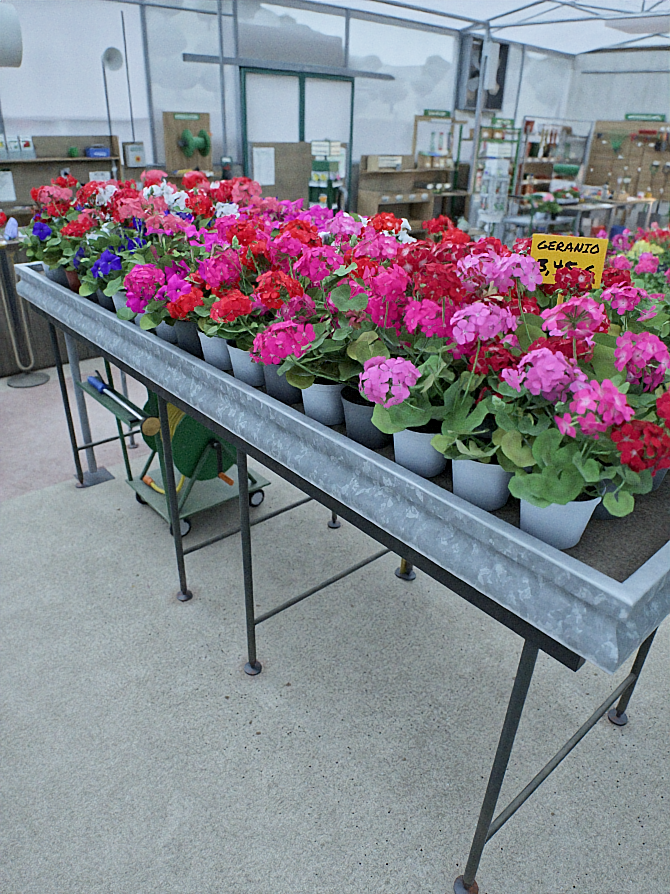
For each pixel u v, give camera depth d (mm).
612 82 10211
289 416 1285
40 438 3443
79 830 1528
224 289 1390
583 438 875
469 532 984
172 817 1570
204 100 6626
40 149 5664
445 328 1012
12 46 4792
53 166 5795
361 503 1168
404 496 1080
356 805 1616
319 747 1770
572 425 806
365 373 952
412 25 8053
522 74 9842
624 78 10048
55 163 5796
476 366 991
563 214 8212
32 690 1912
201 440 2566
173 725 1820
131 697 1905
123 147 6169
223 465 2697
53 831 1522
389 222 1551
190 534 2679
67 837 1510
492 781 1214
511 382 865
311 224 1967
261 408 1361
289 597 2340
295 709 1886
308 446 1286
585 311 892
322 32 7237
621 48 10022
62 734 1776
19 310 4130
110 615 2223
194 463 2587
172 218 1777
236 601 2311
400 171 8388
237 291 1171
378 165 8127
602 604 829
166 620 2210
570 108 10886
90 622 2188
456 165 9446
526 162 10678
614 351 964
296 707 1893
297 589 2382
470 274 997
